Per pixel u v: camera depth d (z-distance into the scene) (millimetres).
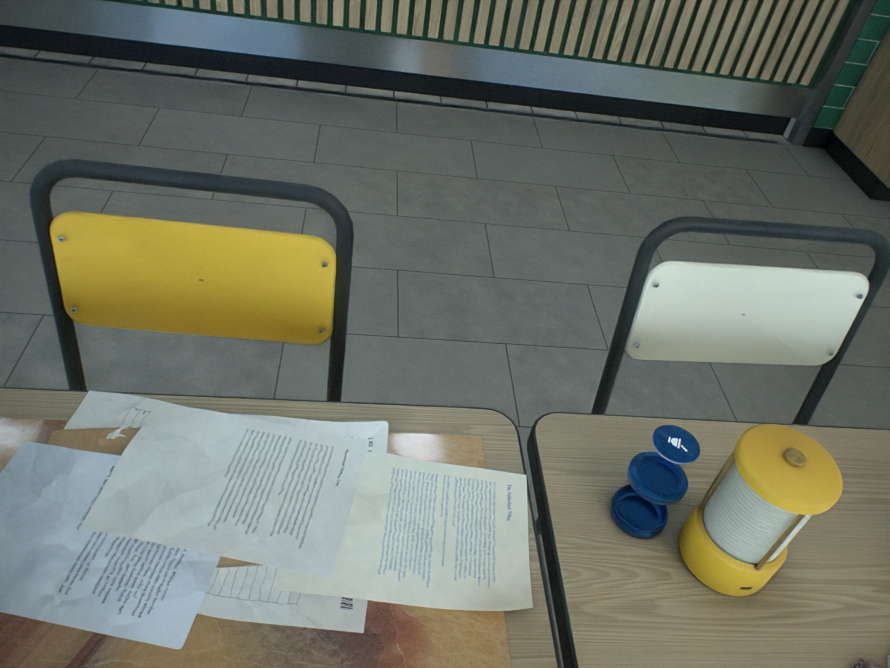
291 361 1796
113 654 516
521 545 634
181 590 555
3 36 2832
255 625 546
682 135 3196
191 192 2289
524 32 2897
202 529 594
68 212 848
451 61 2972
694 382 1963
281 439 676
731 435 776
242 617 549
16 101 2553
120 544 573
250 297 932
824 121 3222
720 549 607
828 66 3067
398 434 707
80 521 583
